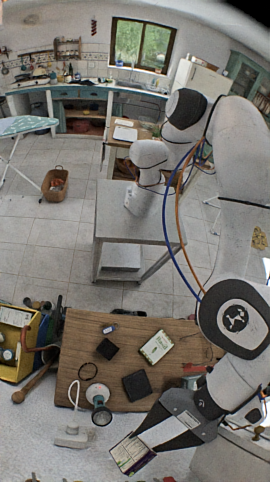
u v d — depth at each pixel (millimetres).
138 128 1124
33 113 2014
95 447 322
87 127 2244
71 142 2314
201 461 173
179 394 216
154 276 1626
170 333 649
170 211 862
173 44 899
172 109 231
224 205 227
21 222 1803
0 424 346
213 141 188
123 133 1051
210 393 177
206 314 180
